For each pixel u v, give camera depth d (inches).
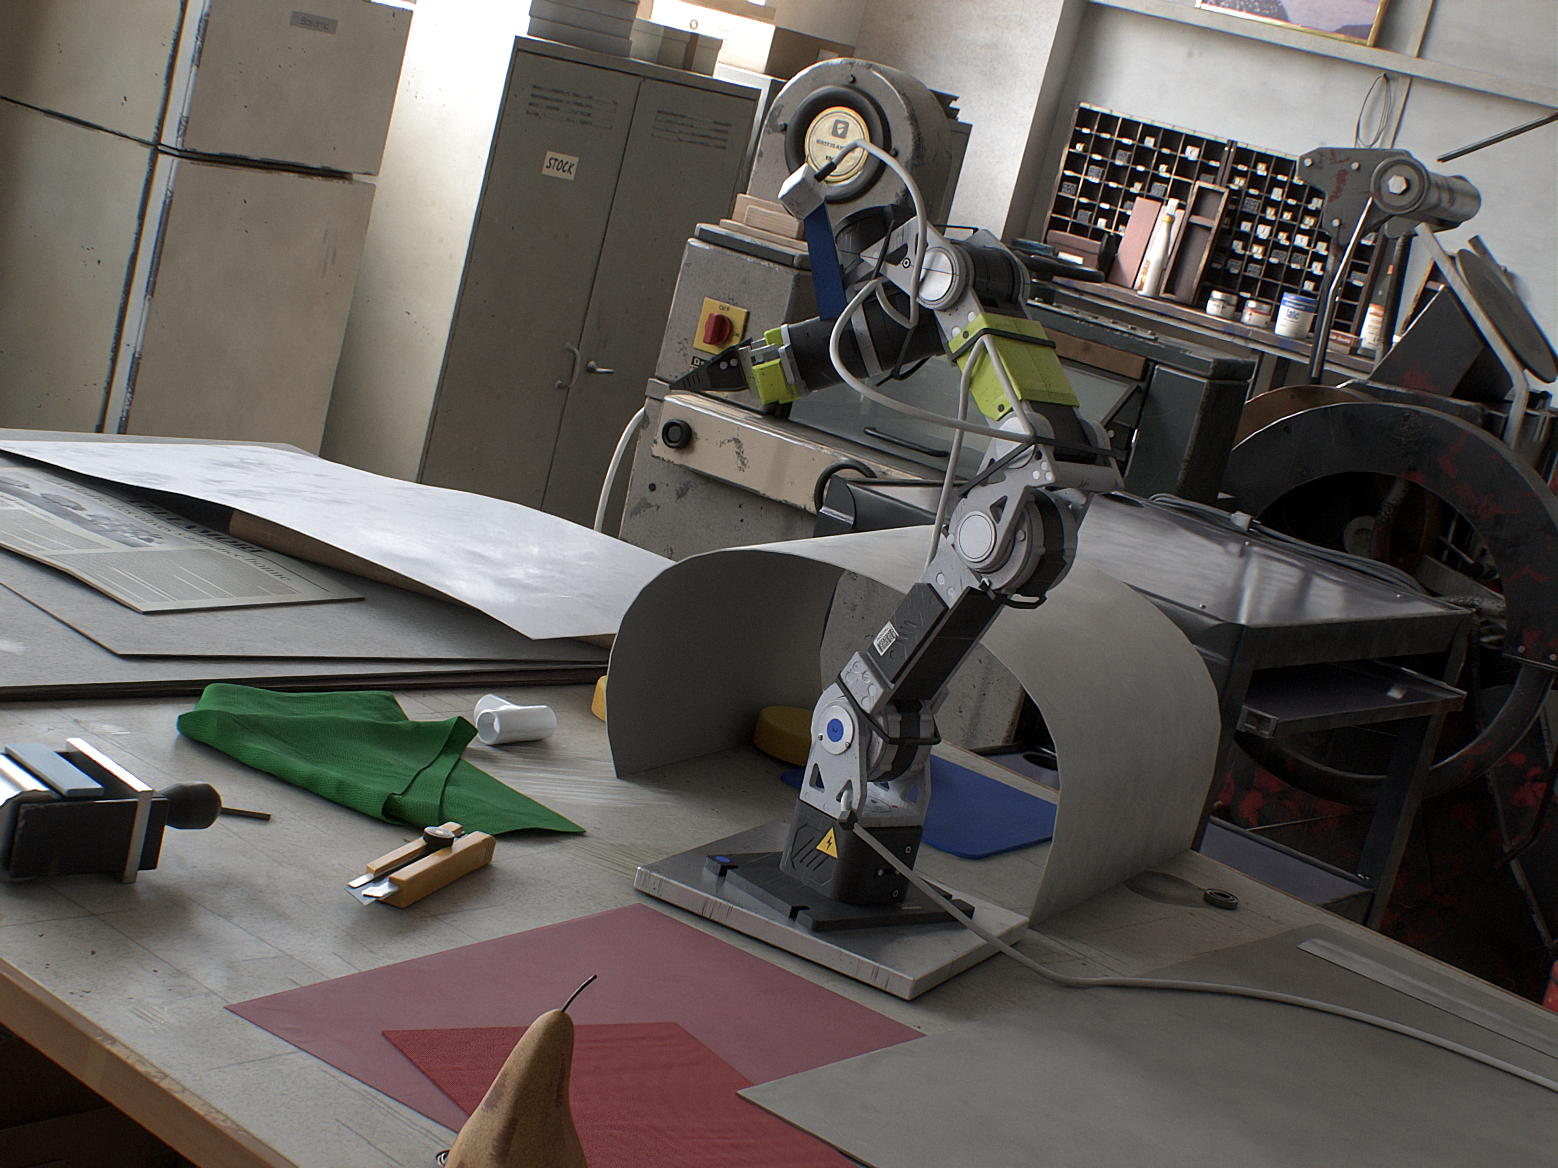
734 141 246.52
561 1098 54.17
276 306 194.15
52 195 186.91
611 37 230.38
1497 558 190.26
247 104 184.91
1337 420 195.60
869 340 78.67
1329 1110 74.46
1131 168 291.35
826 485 172.15
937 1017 74.30
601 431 242.88
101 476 107.50
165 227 181.96
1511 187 273.15
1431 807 203.48
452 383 221.31
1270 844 139.32
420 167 219.26
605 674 101.61
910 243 77.24
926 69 299.27
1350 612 124.27
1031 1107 69.00
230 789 78.40
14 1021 61.38
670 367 182.17
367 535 103.87
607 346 239.30
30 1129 74.96
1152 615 97.40
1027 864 91.55
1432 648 130.07
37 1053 77.15
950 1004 75.62
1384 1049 81.06
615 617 101.86
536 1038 53.91
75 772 68.41
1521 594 189.54
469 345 221.65
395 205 220.77
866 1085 67.64
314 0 187.34
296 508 105.95
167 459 115.77
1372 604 128.32
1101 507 137.60
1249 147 283.94
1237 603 118.82
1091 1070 72.83
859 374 79.34
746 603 97.27
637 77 230.04
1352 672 129.27
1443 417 192.03
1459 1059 81.94
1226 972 84.74
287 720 83.63
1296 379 285.74
